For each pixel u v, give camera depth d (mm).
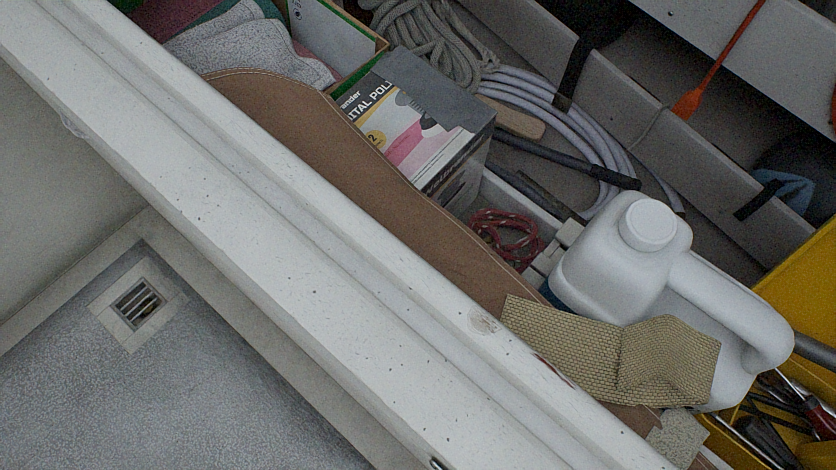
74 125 594
